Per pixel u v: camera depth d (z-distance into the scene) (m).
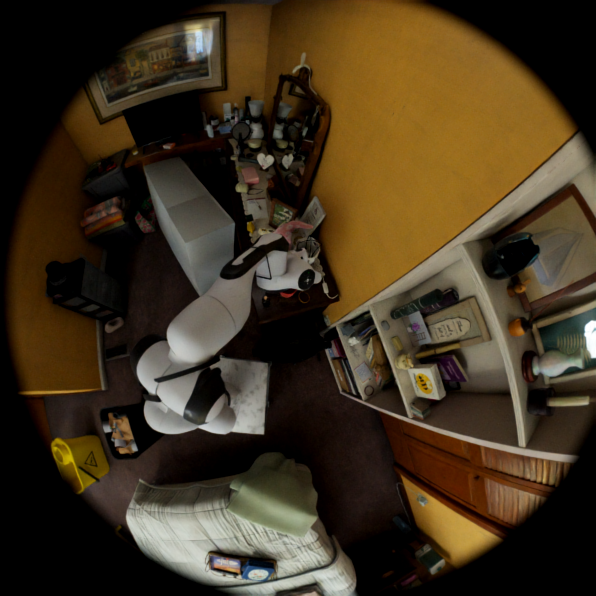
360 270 0.822
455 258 0.529
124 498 0.699
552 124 0.095
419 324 0.757
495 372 0.500
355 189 0.681
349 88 0.471
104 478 0.710
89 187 1.033
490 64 0.117
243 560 0.461
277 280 0.550
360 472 1.330
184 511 0.559
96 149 0.981
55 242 0.748
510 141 0.177
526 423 0.236
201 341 0.280
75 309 0.899
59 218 0.770
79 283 0.822
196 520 0.541
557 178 0.157
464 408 0.538
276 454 1.070
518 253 0.278
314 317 1.500
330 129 0.680
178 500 0.635
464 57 0.146
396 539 0.997
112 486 0.708
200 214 1.064
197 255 1.091
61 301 0.732
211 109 1.353
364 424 1.516
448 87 0.219
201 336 0.281
